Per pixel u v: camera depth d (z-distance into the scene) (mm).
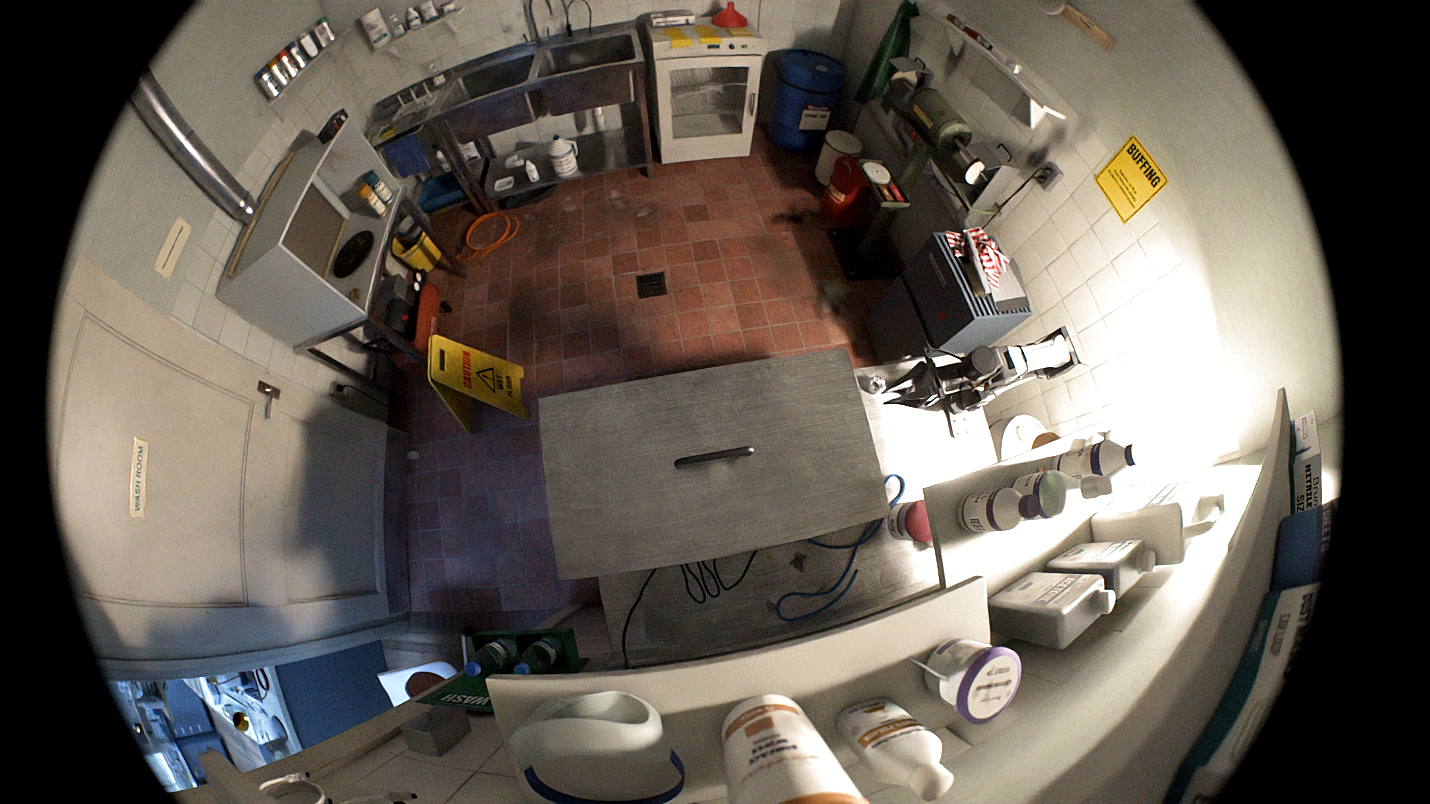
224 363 661
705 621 868
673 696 327
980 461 972
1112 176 640
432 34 1229
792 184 2340
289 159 824
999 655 252
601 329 2024
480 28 1336
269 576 763
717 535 617
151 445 324
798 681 331
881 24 1403
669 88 1762
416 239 2005
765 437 661
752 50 1570
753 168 2380
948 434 994
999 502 402
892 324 1719
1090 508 483
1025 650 378
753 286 2100
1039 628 329
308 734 726
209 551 514
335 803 154
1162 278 577
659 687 330
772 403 678
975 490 500
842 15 1585
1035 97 719
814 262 2155
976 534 481
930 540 888
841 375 693
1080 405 1076
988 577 462
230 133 479
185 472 468
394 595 1488
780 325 2035
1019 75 770
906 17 1142
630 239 2190
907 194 1606
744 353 1988
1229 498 258
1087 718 174
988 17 748
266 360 983
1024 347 629
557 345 1999
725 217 2240
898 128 1539
